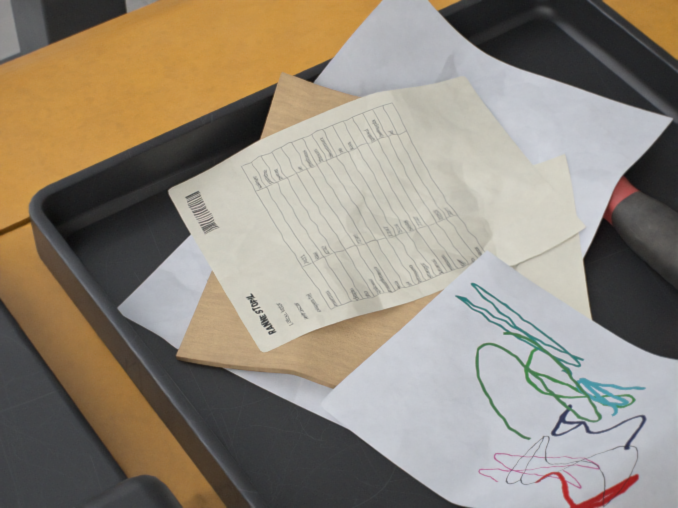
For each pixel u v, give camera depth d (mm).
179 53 1079
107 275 913
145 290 905
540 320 888
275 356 860
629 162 939
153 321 889
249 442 834
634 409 824
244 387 858
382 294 893
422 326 880
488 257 915
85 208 939
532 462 811
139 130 1014
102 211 946
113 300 900
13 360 830
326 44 1072
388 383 853
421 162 961
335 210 932
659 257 894
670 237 893
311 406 849
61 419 804
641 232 903
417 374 857
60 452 791
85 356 883
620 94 1018
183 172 967
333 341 870
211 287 901
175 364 869
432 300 893
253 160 958
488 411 845
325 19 1096
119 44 1093
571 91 997
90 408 859
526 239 926
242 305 890
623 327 886
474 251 918
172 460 836
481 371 863
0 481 779
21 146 1012
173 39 1093
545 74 1031
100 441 797
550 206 938
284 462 825
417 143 967
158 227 939
